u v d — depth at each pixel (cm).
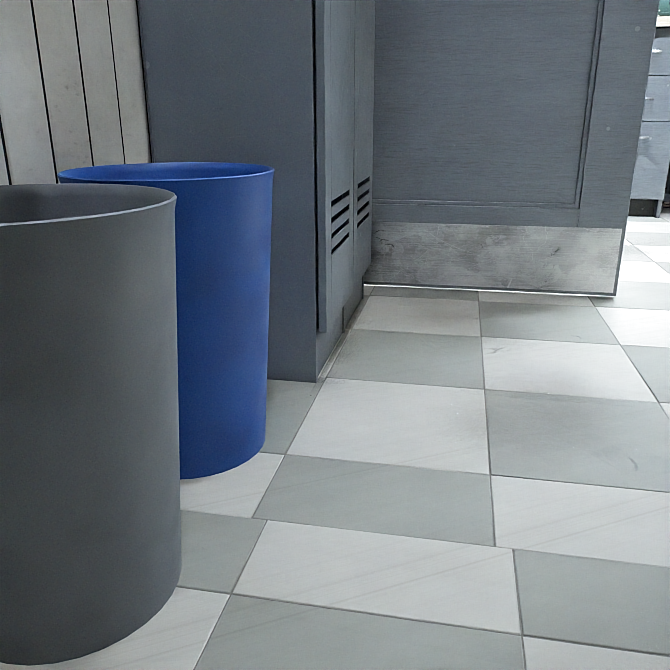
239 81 107.8
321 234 114.0
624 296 181.2
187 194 76.2
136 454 58.4
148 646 62.5
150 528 62.6
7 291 46.9
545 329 153.7
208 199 77.6
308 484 89.7
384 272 187.1
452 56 166.4
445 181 176.8
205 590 70.1
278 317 120.4
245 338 88.2
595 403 114.6
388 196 181.2
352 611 67.1
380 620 65.6
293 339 121.3
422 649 62.1
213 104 109.9
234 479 91.0
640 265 217.9
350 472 92.7
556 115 166.1
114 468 56.7
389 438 102.4
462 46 165.2
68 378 51.3
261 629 64.5
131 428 57.0
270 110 108.4
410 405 113.9
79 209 71.3
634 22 155.0
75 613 59.2
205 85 109.1
